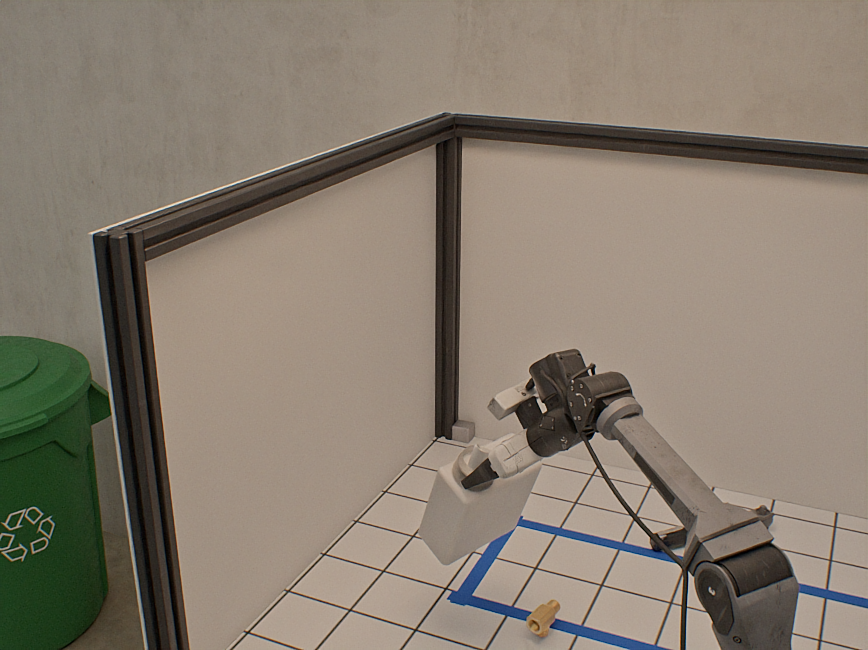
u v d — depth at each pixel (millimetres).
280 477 1551
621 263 1863
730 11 1760
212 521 1393
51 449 2324
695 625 1535
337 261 1612
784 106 1775
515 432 2092
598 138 1769
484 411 2107
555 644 1494
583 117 1944
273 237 1424
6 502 2267
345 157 1502
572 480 1963
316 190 1438
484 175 1922
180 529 1324
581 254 1892
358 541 1756
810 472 1843
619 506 1870
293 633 1515
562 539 1764
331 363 1649
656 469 1030
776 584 937
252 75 2244
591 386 1106
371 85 2122
